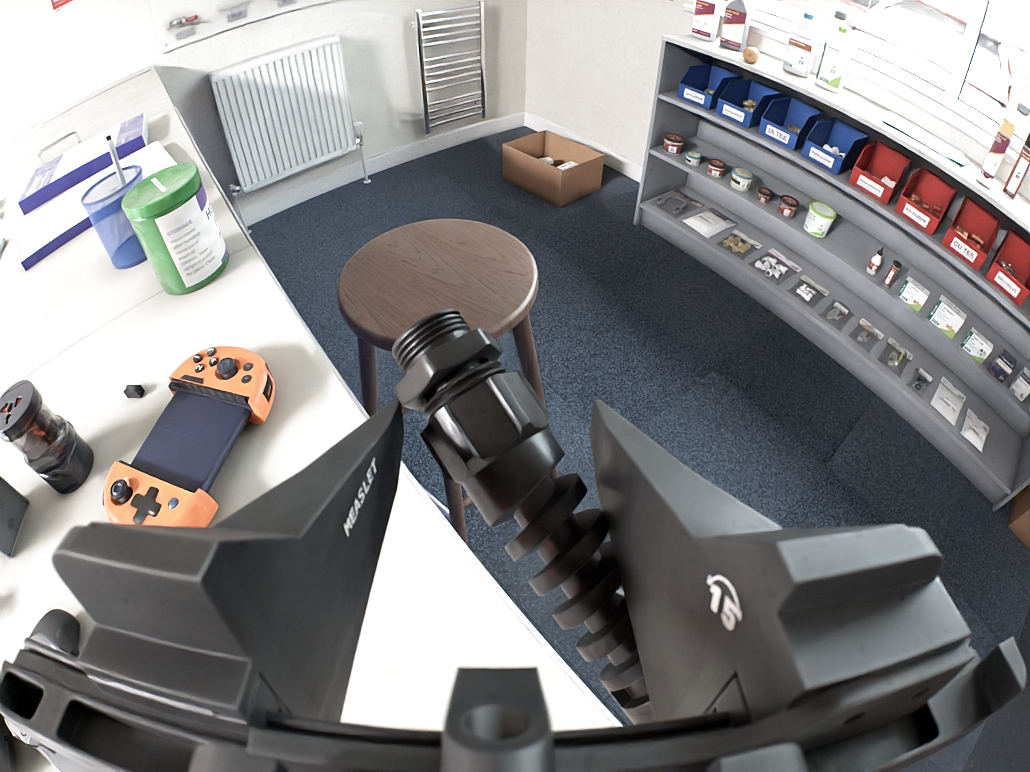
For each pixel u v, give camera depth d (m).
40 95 1.174
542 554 0.114
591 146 2.606
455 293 0.768
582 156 2.364
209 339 0.411
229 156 1.967
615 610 0.108
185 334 0.416
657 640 0.086
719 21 1.614
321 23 1.806
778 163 1.786
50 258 0.529
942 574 1.138
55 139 0.968
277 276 1.978
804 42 1.252
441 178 2.475
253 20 1.592
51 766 0.173
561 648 1.105
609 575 0.105
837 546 0.051
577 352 1.700
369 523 0.101
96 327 0.427
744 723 0.053
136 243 0.477
